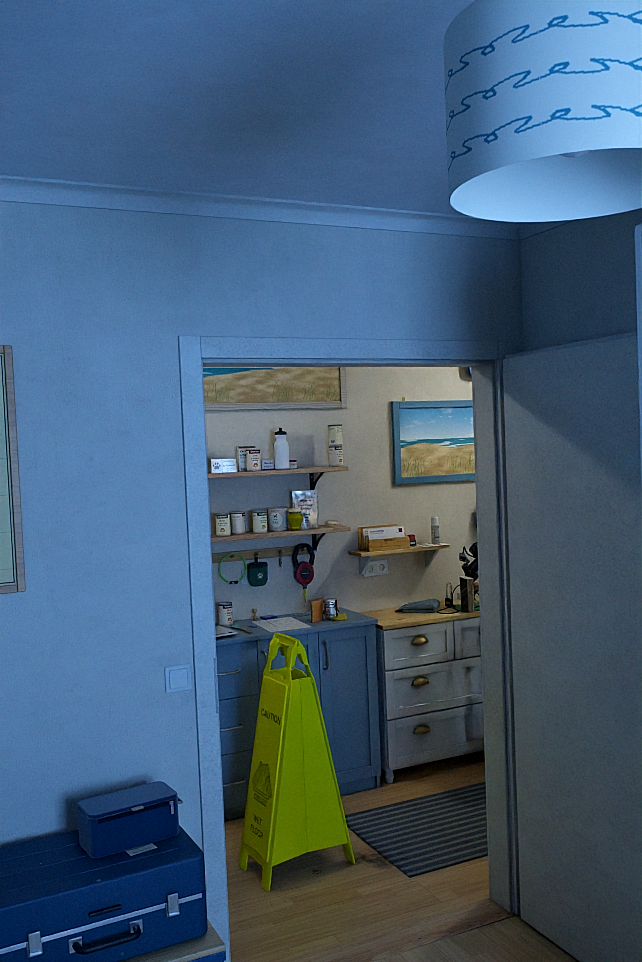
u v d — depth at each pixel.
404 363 3.004
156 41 1.647
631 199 1.242
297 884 3.520
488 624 3.259
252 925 3.230
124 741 2.611
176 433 2.658
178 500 2.665
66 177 2.426
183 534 2.674
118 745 2.604
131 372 2.597
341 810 3.639
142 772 2.636
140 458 2.613
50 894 2.134
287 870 3.640
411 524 4.968
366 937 3.113
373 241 2.929
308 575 4.637
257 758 3.655
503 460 3.152
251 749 4.164
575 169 1.279
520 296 3.188
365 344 2.906
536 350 2.970
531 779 3.082
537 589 2.995
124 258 2.581
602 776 2.760
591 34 0.968
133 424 2.602
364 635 4.400
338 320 2.880
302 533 4.462
